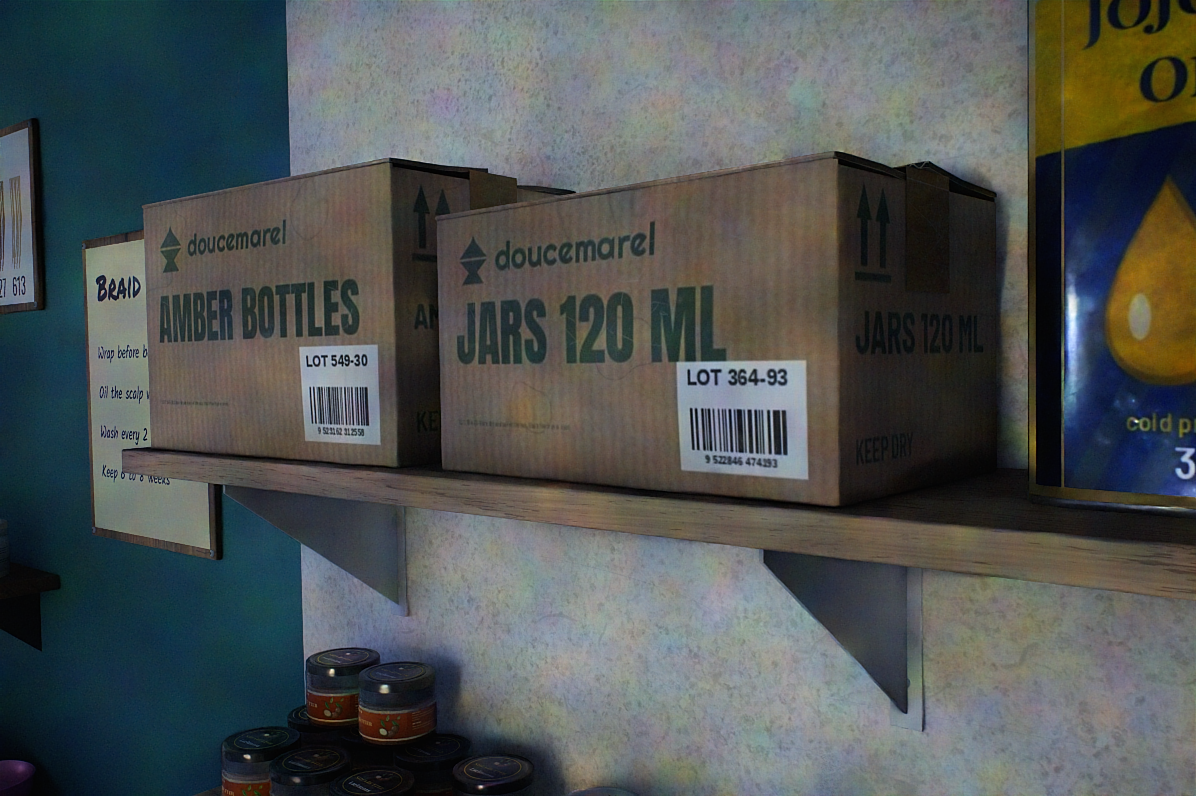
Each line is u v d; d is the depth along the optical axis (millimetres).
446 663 950
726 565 753
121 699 1357
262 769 870
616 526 534
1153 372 432
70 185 1392
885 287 496
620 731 822
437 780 845
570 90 829
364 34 989
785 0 705
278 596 1118
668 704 791
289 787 820
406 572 977
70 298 1405
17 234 1480
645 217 533
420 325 685
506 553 895
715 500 502
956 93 634
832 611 583
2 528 1442
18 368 1521
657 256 527
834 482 467
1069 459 458
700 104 752
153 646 1297
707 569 764
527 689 886
